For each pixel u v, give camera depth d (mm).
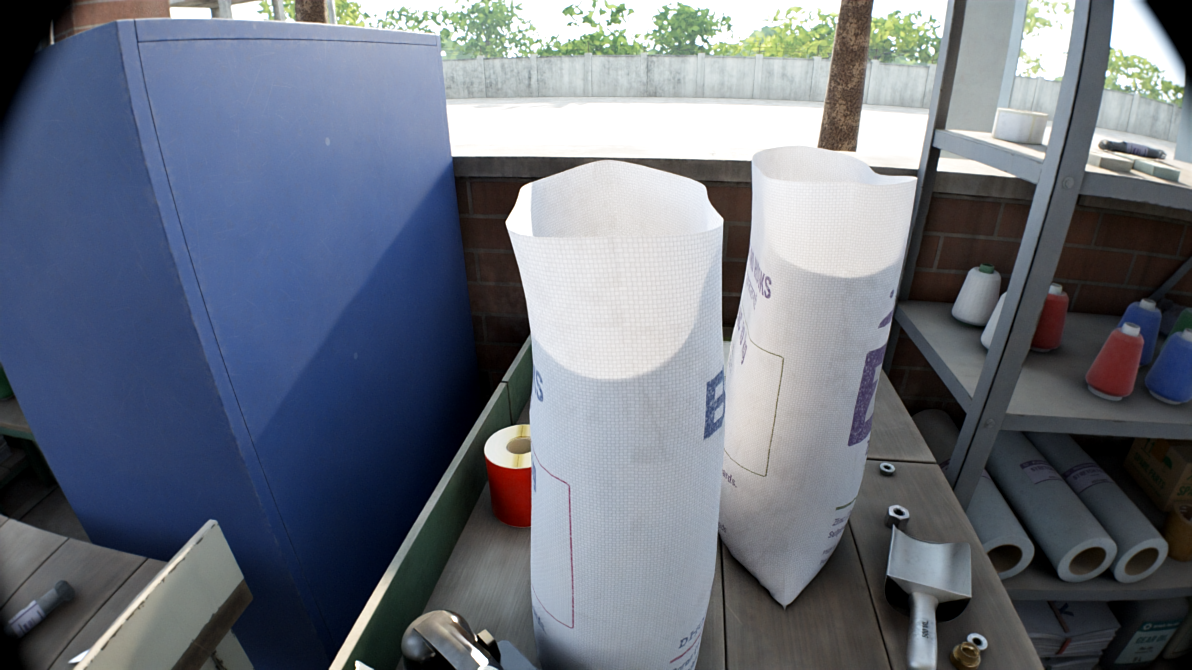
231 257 638
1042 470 1152
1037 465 1168
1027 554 1005
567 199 511
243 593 683
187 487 724
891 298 522
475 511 802
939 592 601
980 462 896
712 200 1252
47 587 639
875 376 564
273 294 718
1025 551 1002
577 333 310
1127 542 978
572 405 339
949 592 595
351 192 877
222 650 679
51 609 599
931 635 549
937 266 1248
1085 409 858
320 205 801
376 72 911
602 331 303
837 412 565
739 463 655
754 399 602
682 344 315
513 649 480
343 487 911
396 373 1070
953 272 1248
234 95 611
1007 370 814
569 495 381
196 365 617
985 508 1061
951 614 605
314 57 747
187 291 577
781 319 536
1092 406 865
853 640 610
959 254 1227
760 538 670
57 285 594
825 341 523
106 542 833
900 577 681
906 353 1359
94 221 544
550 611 469
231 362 651
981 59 3332
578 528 392
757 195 569
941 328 1138
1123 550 978
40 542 709
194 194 573
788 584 661
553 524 409
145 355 622
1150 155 928
